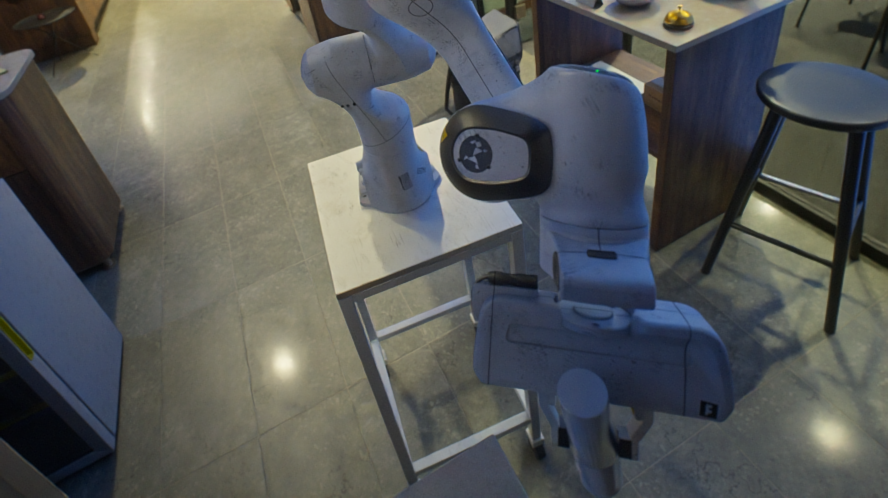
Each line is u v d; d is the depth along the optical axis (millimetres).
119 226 2567
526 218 2125
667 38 1472
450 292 1883
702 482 1275
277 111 3285
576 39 2197
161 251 2353
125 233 2511
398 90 3235
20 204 1604
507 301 426
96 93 4067
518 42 2719
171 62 4347
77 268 2238
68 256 2199
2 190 1534
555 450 1391
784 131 2290
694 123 1636
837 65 1471
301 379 1697
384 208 1037
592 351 408
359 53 877
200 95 3692
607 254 369
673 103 1545
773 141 1667
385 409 1080
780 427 1343
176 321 1995
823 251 1753
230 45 4438
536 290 433
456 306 1610
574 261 366
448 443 1453
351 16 806
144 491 1489
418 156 1029
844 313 1564
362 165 1102
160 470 1532
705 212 1904
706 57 1521
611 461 390
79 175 2266
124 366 1863
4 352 1307
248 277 2123
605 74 404
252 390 1695
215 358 1824
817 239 1797
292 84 3577
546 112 418
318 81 880
